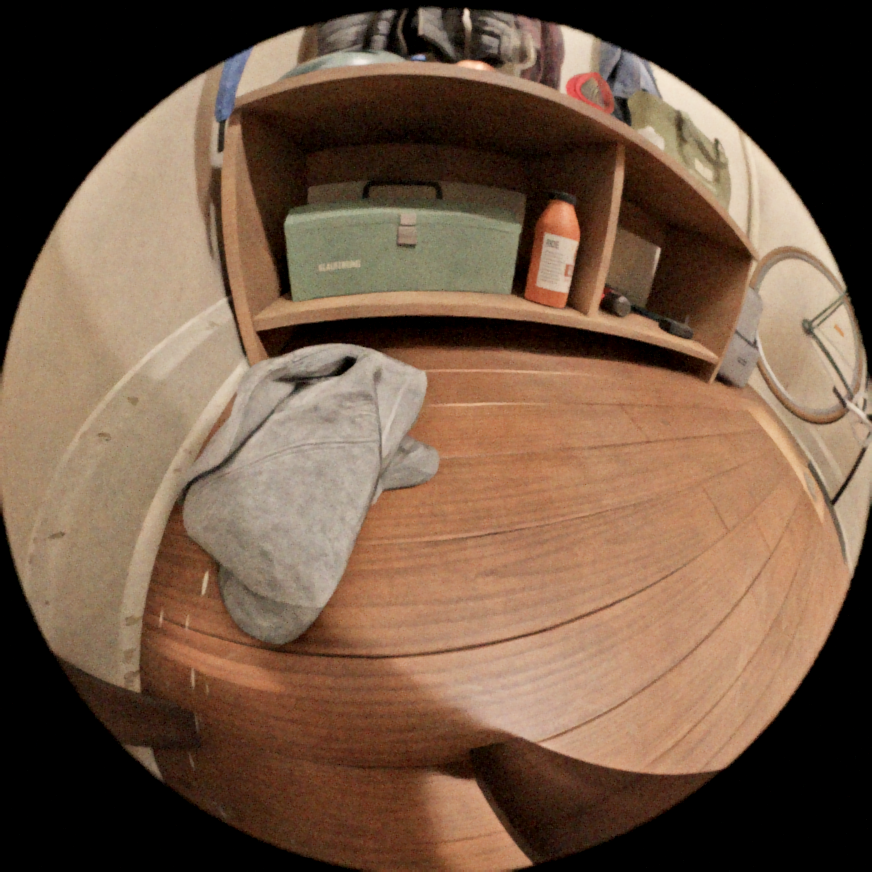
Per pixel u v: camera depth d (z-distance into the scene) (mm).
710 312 437
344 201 288
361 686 116
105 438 108
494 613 157
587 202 288
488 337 489
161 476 183
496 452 268
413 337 466
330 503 140
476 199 509
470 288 402
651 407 363
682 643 114
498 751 74
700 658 96
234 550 108
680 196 218
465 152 373
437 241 338
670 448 290
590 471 255
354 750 80
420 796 55
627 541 194
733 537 179
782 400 396
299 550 123
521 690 116
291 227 271
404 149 357
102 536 88
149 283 141
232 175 149
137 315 138
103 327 93
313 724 89
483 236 341
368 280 362
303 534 128
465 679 124
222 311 295
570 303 421
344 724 94
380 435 174
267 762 54
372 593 164
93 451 93
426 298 357
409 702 111
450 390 344
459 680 123
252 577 107
